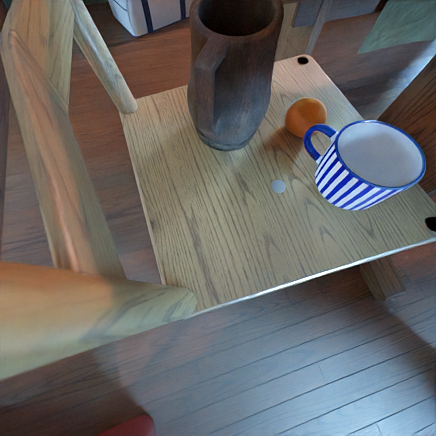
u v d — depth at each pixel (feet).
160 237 1.050
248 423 1.946
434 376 2.111
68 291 0.245
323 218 1.103
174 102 1.408
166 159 1.230
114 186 2.871
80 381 2.045
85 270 0.314
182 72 3.783
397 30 2.761
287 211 1.115
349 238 1.064
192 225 1.077
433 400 2.036
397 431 1.945
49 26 0.673
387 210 1.127
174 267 0.996
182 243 1.041
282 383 2.064
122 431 1.731
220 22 0.948
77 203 0.406
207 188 1.160
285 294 2.377
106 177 2.923
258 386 2.051
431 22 2.792
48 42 0.649
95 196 0.553
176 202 1.125
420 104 1.517
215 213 1.104
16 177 2.900
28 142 0.378
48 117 0.480
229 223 1.084
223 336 2.208
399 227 1.091
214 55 0.719
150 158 1.231
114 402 1.988
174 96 1.429
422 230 1.086
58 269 0.268
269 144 1.284
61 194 0.355
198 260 1.010
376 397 2.038
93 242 0.394
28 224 2.644
